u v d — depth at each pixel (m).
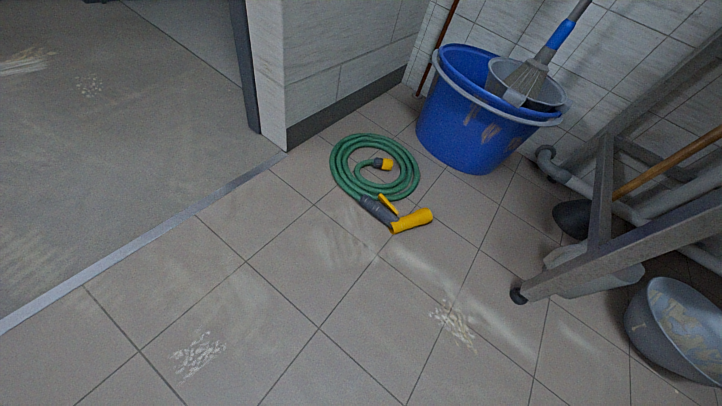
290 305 0.503
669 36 0.634
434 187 0.784
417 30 0.944
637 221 0.809
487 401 0.483
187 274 0.494
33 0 0.874
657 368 0.601
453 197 0.778
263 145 0.728
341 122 0.865
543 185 0.915
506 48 0.835
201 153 0.664
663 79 0.648
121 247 0.494
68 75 0.716
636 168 0.819
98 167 0.579
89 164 0.578
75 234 0.491
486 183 0.851
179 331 0.440
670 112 0.707
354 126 0.868
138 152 0.624
